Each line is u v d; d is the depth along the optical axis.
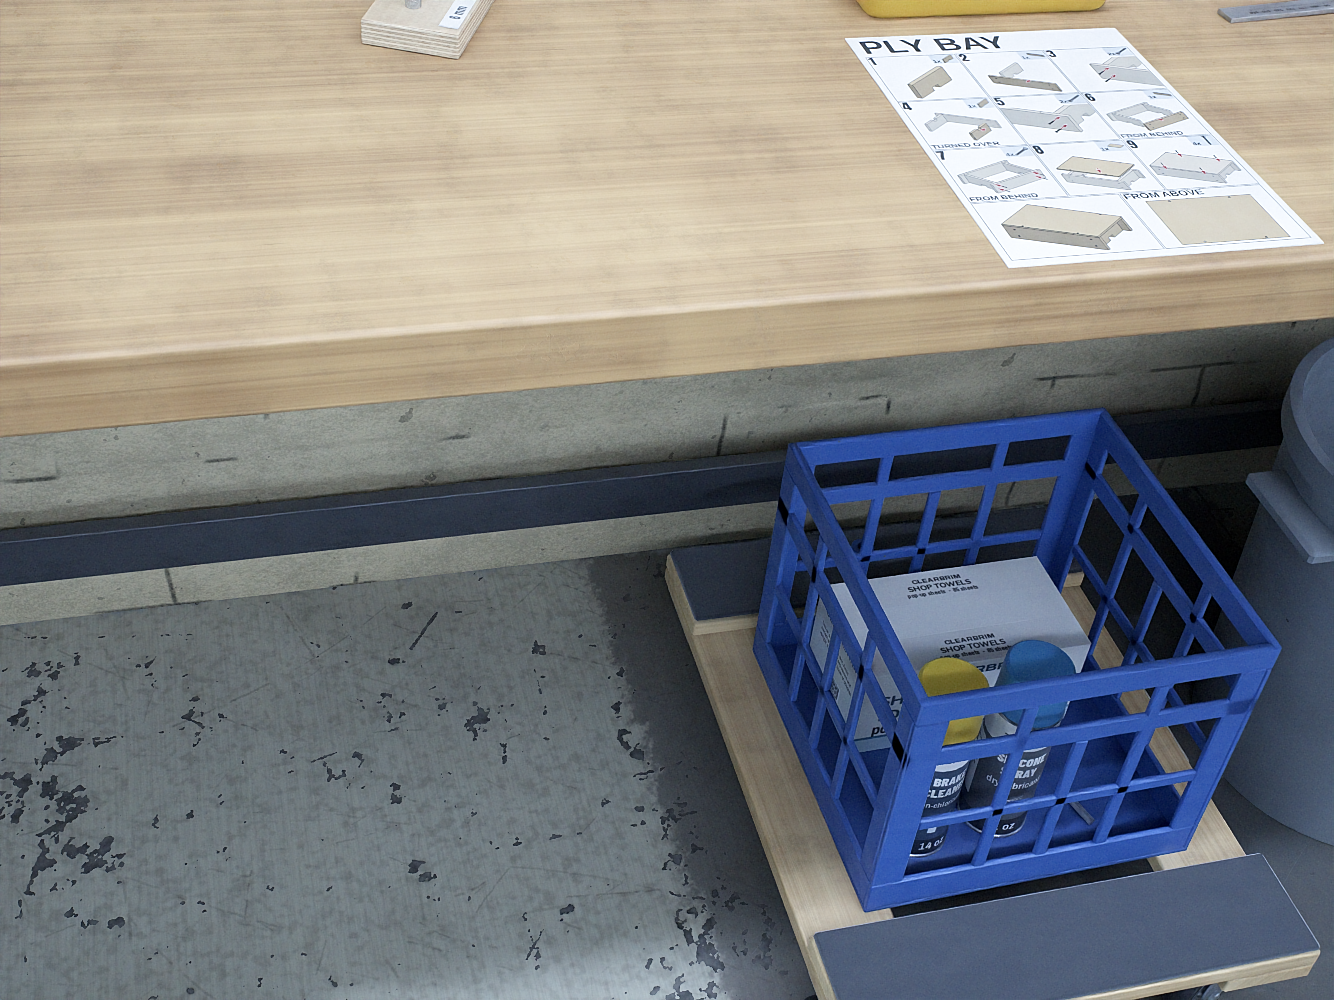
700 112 0.972
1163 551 2.089
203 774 1.700
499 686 1.824
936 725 1.345
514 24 1.036
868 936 1.457
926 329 0.872
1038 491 2.118
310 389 0.797
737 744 1.642
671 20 1.059
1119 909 1.501
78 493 1.737
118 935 1.553
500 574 1.955
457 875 1.635
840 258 0.868
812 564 1.530
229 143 0.901
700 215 0.888
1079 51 1.076
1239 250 0.909
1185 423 1.986
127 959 1.535
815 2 1.098
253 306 0.792
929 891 1.511
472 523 1.800
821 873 1.534
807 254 0.868
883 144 0.963
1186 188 0.954
